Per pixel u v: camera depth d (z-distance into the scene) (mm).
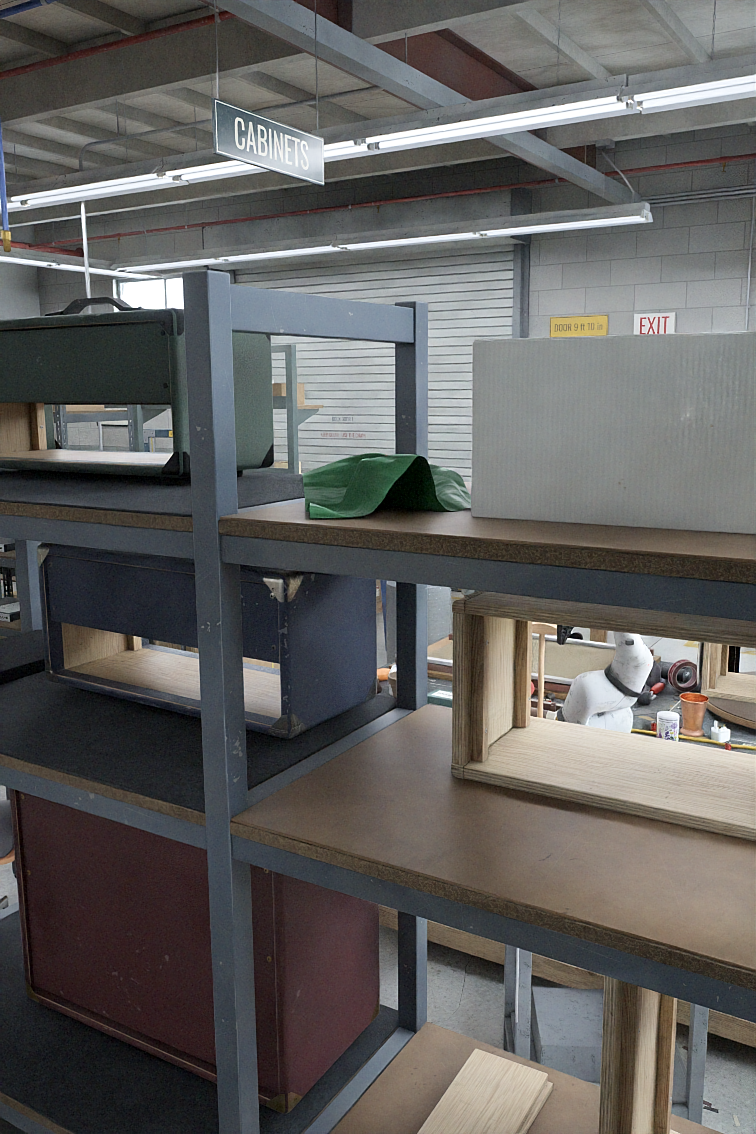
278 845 1165
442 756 1397
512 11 4196
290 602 1387
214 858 1223
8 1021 1749
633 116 6259
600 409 1019
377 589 7936
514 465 1077
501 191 7684
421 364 1513
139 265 8559
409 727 1518
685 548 884
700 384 965
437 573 991
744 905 990
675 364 974
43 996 1766
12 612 5763
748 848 1112
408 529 1017
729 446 961
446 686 3230
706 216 7283
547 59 5830
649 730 2799
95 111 6835
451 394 8556
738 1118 2462
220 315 1104
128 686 1629
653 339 981
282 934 1436
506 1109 1493
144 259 8627
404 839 1141
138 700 1588
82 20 5154
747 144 7058
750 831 1128
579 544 911
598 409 1020
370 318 1382
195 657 1802
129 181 5106
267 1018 1486
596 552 896
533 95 3918
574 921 971
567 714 2276
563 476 1051
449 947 3225
